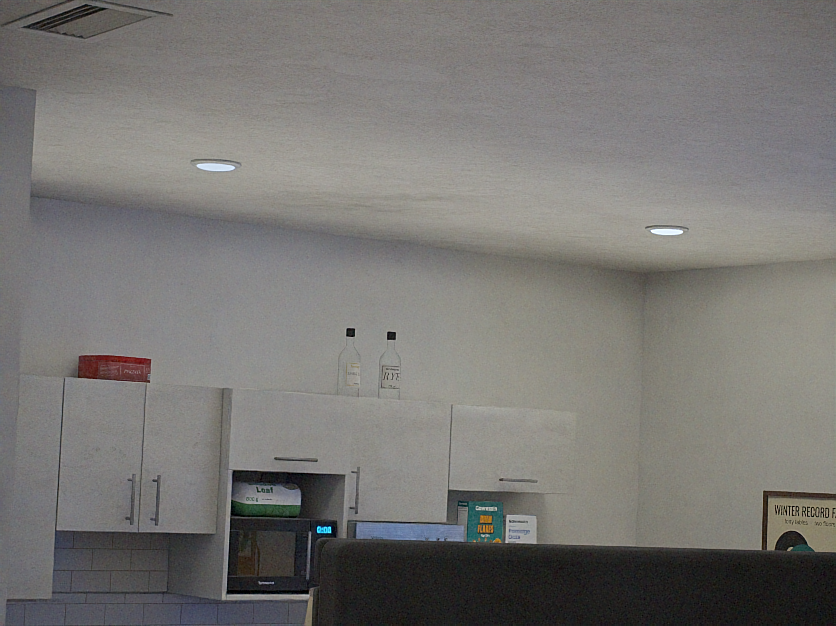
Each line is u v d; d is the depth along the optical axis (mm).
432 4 3771
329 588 744
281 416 6934
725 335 8066
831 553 836
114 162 5961
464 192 6273
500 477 7561
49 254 6862
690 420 8191
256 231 7354
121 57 4396
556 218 6805
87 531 6898
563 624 771
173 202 6824
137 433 6664
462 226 7138
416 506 7327
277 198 6606
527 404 8078
